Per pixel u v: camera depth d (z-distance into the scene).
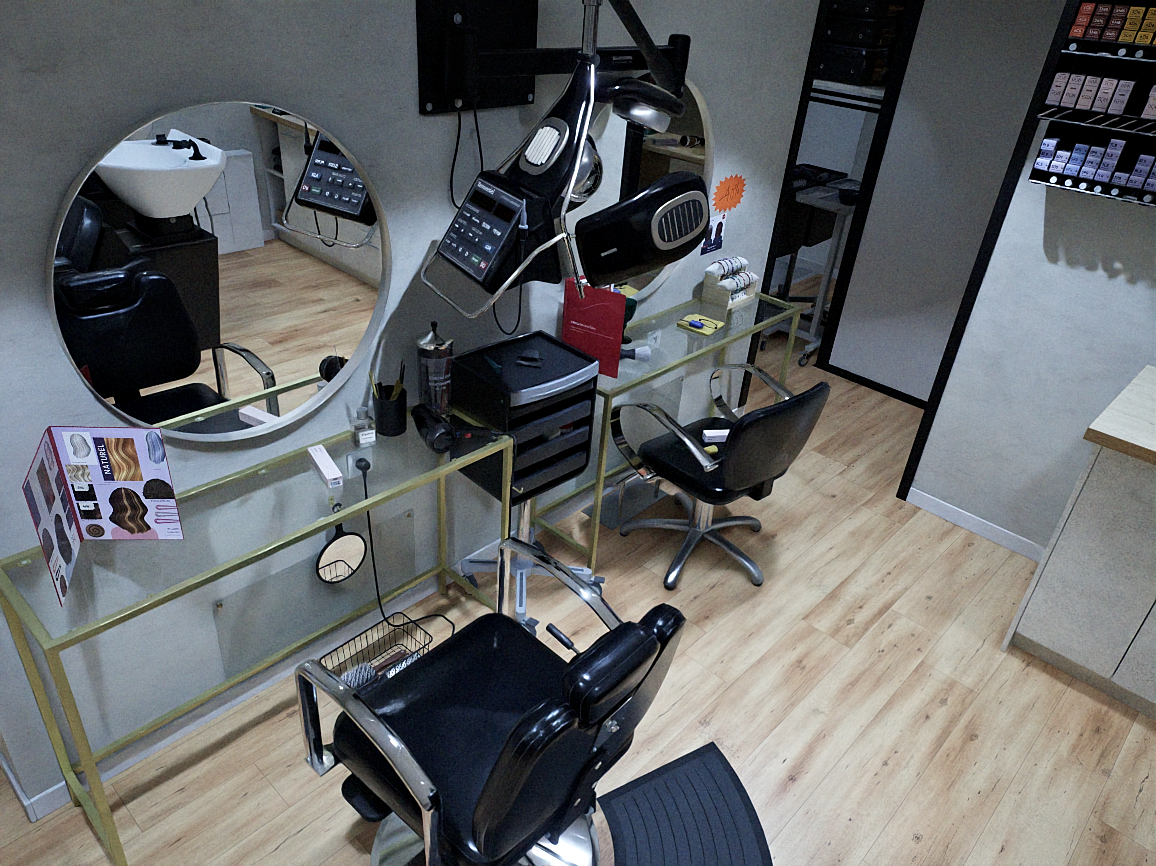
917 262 4.237
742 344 3.940
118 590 2.060
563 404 2.713
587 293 2.658
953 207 4.033
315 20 1.847
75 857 2.080
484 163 2.351
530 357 2.514
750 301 3.825
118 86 1.624
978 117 3.835
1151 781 2.509
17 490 1.792
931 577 3.242
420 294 2.372
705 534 3.207
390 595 2.745
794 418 2.722
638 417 3.518
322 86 1.917
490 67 2.123
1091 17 2.547
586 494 3.440
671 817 2.263
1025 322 3.113
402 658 2.689
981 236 3.990
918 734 2.582
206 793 2.243
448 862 1.677
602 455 2.764
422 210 2.260
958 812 2.361
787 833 2.261
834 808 2.338
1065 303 3.002
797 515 3.531
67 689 1.667
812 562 3.266
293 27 1.818
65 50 1.543
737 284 3.319
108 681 2.146
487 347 2.616
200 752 2.347
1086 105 2.625
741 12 2.923
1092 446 3.100
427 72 2.080
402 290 2.319
